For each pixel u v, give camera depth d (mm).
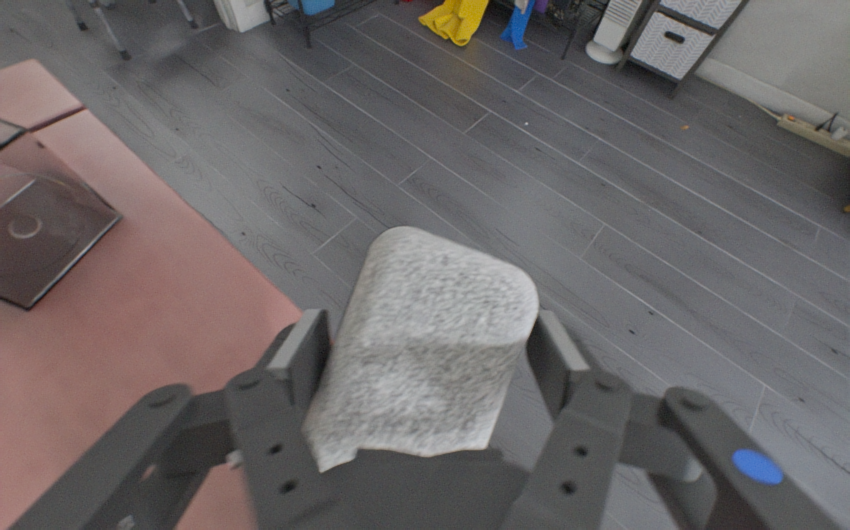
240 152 1280
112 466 69
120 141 281
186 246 241
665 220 1285
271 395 88
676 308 1114
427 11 1843
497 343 113
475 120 1464
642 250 1212
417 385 113
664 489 87
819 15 1397
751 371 1033
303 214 1173
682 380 1003
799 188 1422
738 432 78
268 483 61
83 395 193
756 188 1402
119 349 206
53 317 211
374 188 1249
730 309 1127
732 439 76
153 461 75
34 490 171
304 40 1636
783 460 922
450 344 113
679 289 1148
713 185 1391
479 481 68
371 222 1179
